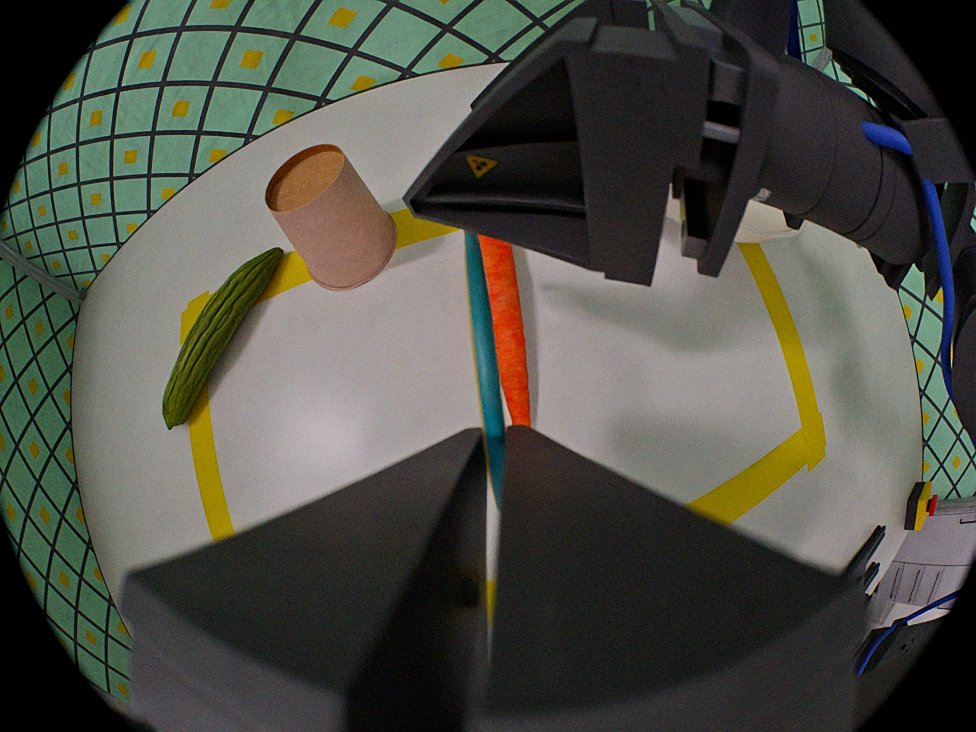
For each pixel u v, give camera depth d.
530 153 0.082
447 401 0.219
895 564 0.579
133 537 0.177
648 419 0.218
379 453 0.212
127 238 0.257
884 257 0.053
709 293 0.238
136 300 0.238
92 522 0.166
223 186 0.265
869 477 0.199
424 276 0.237
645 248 0.075
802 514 0.198
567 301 0.234
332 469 0.209
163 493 0.195
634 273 0.086
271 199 0.162
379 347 0.226
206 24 0.079
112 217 0.200
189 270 0.242
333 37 0.195
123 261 0.253
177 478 0.200
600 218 0.071
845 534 0.187
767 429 0.215
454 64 0.290
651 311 0.233
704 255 0.081
